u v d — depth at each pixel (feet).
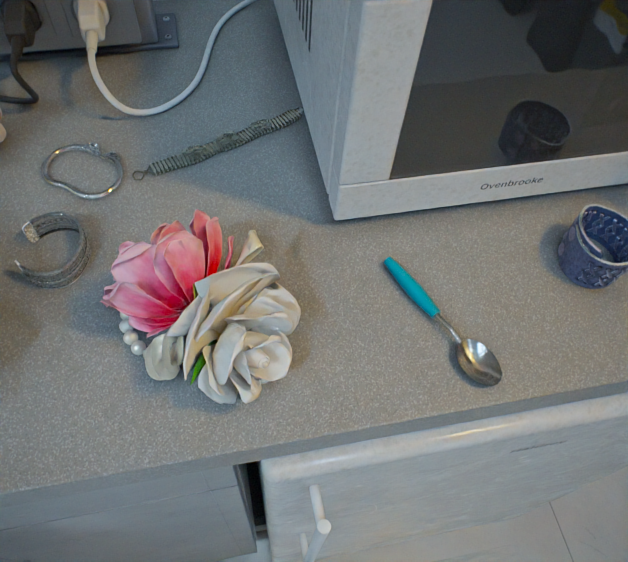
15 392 1.411
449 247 1.709
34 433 1.360
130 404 1.408
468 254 1.698
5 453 1.332
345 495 1.894
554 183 1.732
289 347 1.371
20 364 1.451
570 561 3.980
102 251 1.646
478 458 1.790
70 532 2.072
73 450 1.343
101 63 2.086
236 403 1.421
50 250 1.640
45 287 1.566
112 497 1.758
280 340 1.287
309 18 1.616
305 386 1.453
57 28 1.939
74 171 1.803
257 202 1.769
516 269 1.677
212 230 1.328
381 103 1.320
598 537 4.072
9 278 1.585
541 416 1.625
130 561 2.957
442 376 1.485
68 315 1.531
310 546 1.870
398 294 1.612
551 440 1.770
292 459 1.529
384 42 1.178
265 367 1.295
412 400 1.446
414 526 3.153
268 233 1.707
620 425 1.780
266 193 1.790
